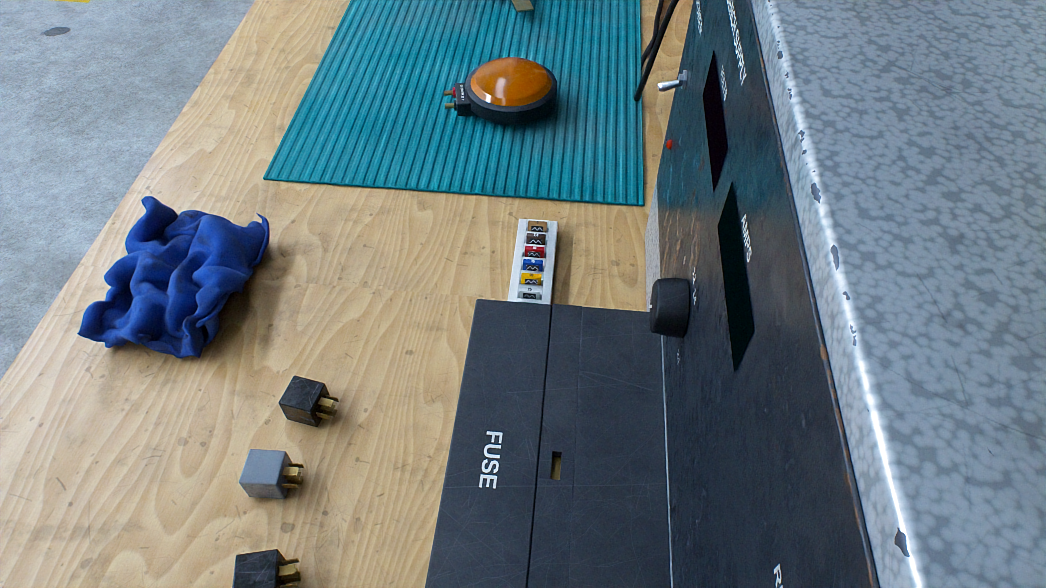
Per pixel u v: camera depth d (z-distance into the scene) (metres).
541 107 0.799
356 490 0.538
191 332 0.596
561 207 0.738
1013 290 0.201
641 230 0.716
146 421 0.577
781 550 0.227
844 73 0.270
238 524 0.522
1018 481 0.164
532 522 0.447
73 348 0.623
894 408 0.176
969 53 0.278
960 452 0.169
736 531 0.281
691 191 0.446
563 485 0.462
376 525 0.521
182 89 2.395
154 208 0.664
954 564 0.152
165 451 0.560
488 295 0.661
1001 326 0.193
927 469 0.166
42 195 2.058
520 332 0.542
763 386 0.260
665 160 0.581
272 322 0.641
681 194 0.485
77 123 2.275
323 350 0.621
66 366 0.611
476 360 0.525
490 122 0.824
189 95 2.373
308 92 0.862
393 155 0.786
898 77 0.268
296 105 0.852
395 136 0.807
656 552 0.434
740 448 0.285
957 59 0.276
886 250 0.211
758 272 0.278
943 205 0.223
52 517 0.526
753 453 0.266
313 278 0.675
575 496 0.457
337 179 0.760
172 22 2.670
